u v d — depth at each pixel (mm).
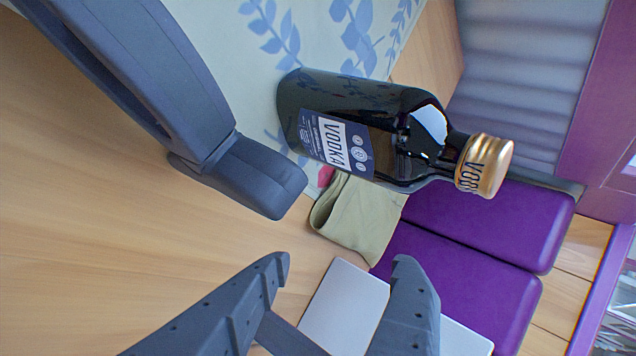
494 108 614
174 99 111
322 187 309
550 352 770
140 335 206
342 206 323
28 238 145
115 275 181
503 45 455
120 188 168
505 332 686
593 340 726
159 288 206
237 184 135
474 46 479
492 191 168
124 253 181
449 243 820
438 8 376
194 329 80
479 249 788
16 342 154
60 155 144
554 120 563
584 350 727
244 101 209
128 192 172
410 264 103
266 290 104
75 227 158
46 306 159
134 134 165
